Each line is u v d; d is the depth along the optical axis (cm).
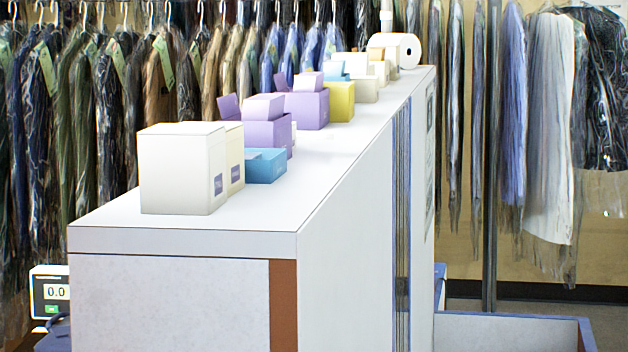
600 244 526.3
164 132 73.2
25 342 485.8
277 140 92.7
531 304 532.2
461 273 541.2
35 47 346.4
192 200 73.5
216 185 75.2
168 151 73.2
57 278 297.4
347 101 123.6
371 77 145.7
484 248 456.9
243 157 83.1
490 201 450.0
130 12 549.2
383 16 210.8
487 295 457.3
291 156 98.2
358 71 150.7
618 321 505.2
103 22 552.6
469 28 519.9
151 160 73.6
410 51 202.5
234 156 80.8
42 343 206.4
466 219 536.0
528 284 535.7
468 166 531.3
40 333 497.9
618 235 524.1
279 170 88.0
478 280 539.9
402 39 200.4
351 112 126.3
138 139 73.5
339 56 150.6
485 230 455.2
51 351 203.3
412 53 202.8
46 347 204.4
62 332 209.4
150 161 73.6
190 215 73.8
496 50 441.3
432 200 211.0
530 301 536.3
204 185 73.2
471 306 529.4
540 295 535.5
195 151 72.9
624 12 505.9
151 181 73.8
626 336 483.9
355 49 170.8
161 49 342.6
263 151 91.2
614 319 508.2
